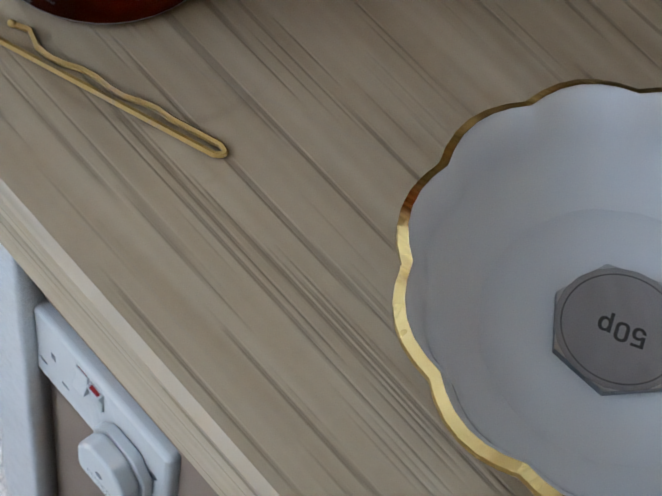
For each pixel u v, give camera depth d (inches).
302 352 12.86
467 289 12.95
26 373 44.21
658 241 13.41
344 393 12.73
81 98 13.71
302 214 13.42
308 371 12.79
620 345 12.85
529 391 12.68
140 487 41.75
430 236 12.76
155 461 40.66
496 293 13.04
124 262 13.06
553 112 13.17
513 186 13.29
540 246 13.27
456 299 12.84
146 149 13.55
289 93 13.94
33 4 13.95
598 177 13.47
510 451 12.18
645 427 12.64
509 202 13.28
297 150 13.69
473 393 12.44
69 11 13.86
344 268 13.23
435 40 14.34
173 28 14.12
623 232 13.41
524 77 14.25
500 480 12.53
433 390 11.85
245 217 13.35
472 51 14.32
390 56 14.21
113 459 41.09
